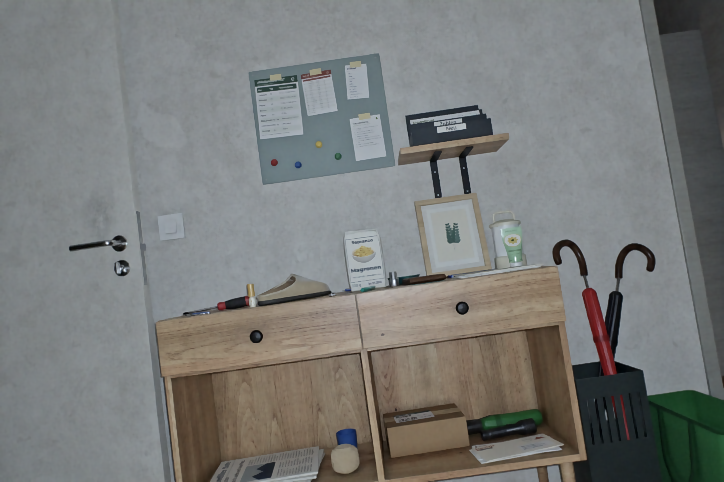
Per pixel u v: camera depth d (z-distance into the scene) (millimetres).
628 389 1562
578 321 1802
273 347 1443
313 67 1868
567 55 1861
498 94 1857
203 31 1894
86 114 1726
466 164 1837
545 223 1826
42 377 1701
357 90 1858
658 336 1794
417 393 1783
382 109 1853
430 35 1876
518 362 1782
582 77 1855
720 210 3095
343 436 1655
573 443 1465
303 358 1459
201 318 1452
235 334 1447
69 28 1749
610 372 1669
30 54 1762
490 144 1709
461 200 1813
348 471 1508
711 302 3063
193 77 1884
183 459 1472
